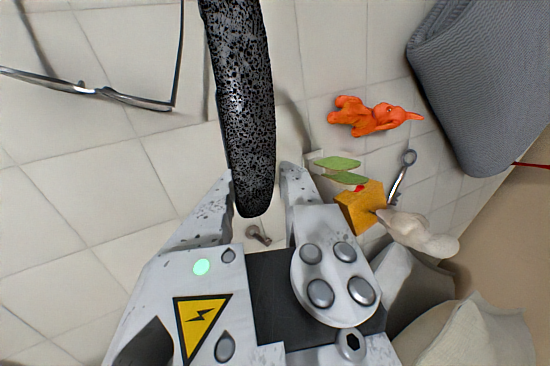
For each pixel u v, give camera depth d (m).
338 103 0.260
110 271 0.241
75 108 0.177
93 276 0.236
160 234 0.247
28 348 0.239
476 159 0.356
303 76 0.241
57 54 0.161
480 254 0.574
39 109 0.169
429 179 0.419
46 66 0.161
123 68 0.179
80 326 0.253
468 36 0.218
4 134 0.166
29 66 0.158
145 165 0.213
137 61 0.180
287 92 0.241
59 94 0.170
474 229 0.607
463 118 0.297
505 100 0.270
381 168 0.352
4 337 0.224
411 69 0.297
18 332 0.228
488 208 0.601
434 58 0.246
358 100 0.241
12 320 0.221
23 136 0.171
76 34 0.161
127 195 0.218
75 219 0.208
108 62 0.174
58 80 0.136
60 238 0.209
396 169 0.368
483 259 0.564
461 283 0.581
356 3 0.233
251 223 0.292
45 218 0.198
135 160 0.208
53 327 0.241
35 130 0.172
